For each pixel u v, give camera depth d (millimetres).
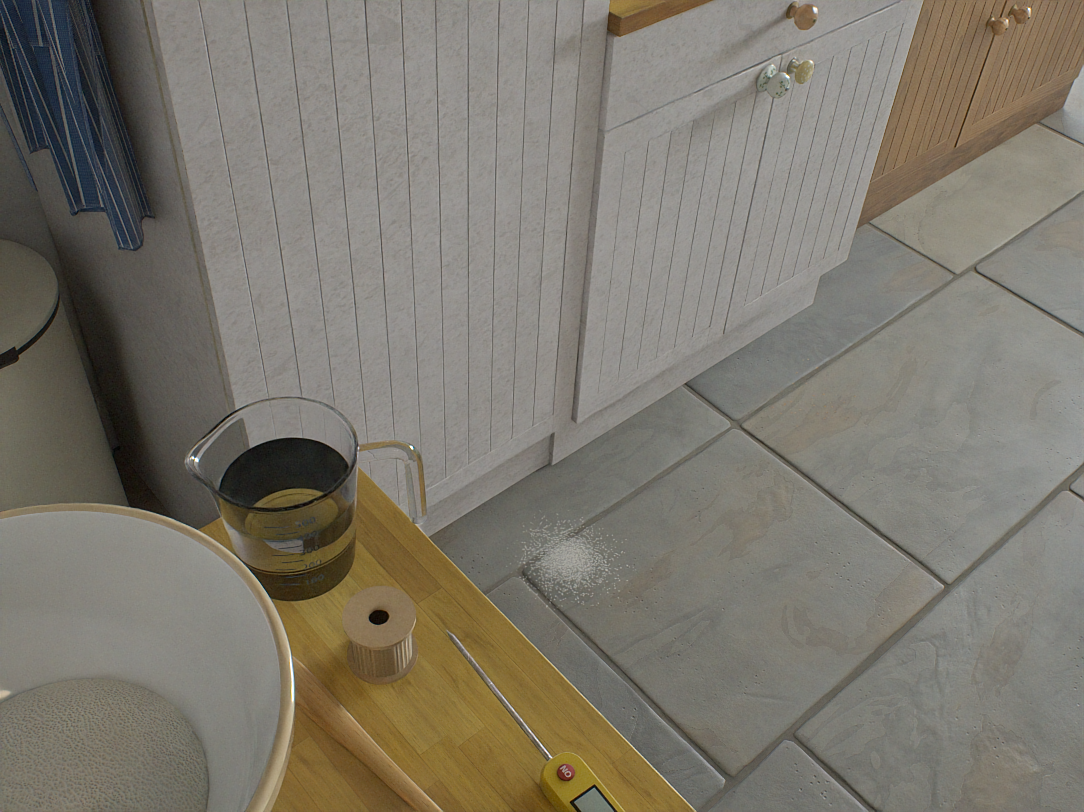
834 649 1865
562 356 1848
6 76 1276
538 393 1864
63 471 1645
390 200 1385
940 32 2398
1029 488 2136
